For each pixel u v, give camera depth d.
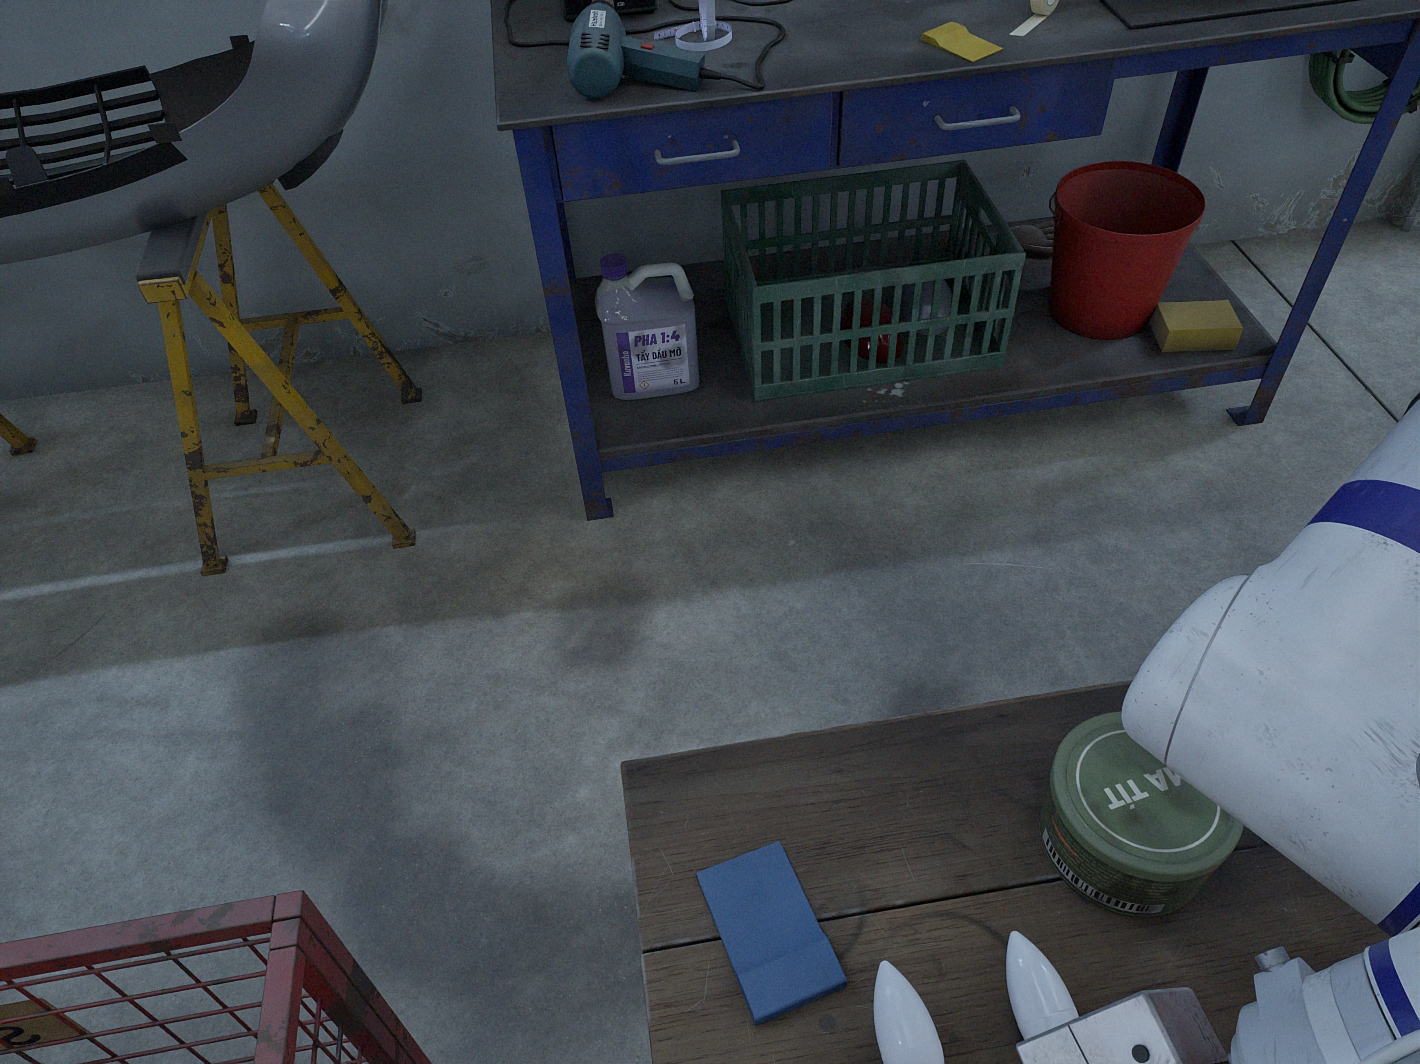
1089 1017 0.410
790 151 1.664
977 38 1.661
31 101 1.866
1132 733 0.519
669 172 1.657
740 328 2.228
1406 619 0.459
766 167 1.677
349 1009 0.923
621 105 1.572
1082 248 2.094
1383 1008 0.343
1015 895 0.738
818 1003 0.695
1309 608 0.476
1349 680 0.458
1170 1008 0.409
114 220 1.605
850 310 2.241
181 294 1.632
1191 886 0.698
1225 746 0.475
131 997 0.902
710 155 1.610
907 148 1.693
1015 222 2.557
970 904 0.735
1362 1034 0.343
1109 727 0.743
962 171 2.231
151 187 1.565
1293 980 0.383
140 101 1.866
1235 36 1.635
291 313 2.290
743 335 2.195
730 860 0.762
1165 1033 0.393
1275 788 0.462
